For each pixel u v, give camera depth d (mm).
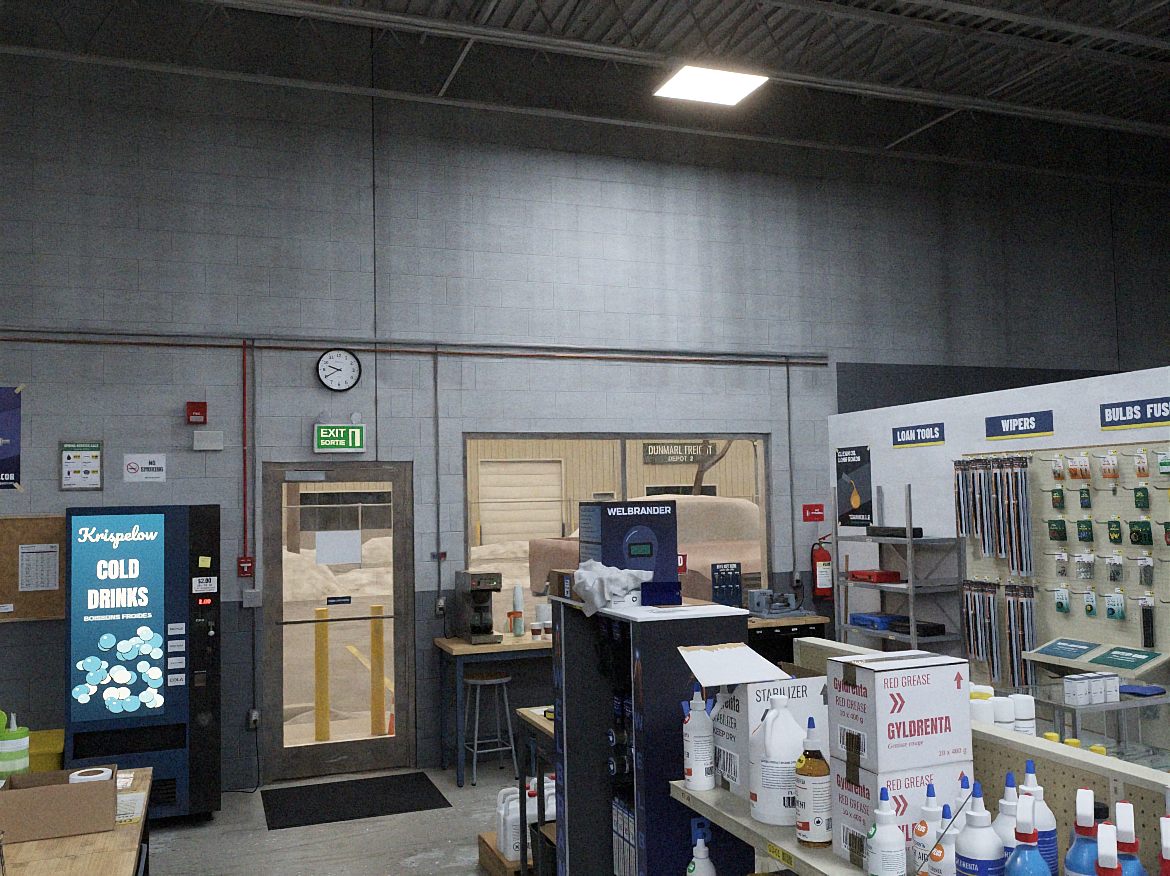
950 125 8867
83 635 5593
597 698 3711
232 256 6711
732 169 8077
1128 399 5573
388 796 6277
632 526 3568
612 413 7595
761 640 7866
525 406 7360
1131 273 9513
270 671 6696
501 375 7310
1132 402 5545
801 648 3002
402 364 7064
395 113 7150
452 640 6856
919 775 2159
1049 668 5888
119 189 6494
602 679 3722
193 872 5069
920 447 7189
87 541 5627
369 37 7117
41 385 6274
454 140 7289
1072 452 5900
